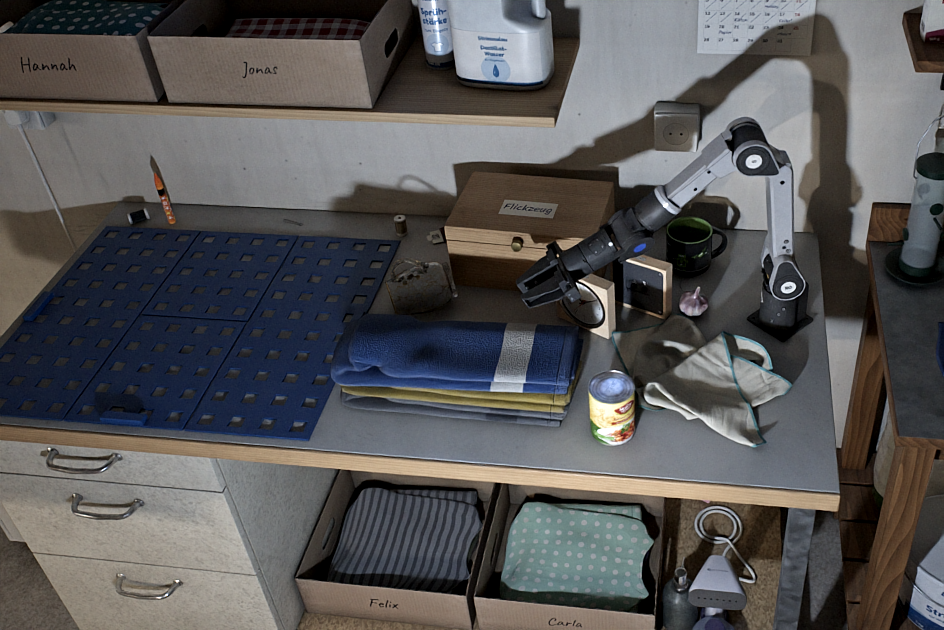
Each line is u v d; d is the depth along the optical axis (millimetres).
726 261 2037
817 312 1899
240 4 1955
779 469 1602
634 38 1891
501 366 1674
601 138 2038
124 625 2199
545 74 1732
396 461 1660
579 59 1935
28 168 2314
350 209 2248
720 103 1949
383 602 2165
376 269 2067
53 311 2010
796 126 1955
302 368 1840
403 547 2284
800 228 2101
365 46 1668
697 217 2010
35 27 1823
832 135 1956
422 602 2143
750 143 1592
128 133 2208
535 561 2230
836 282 2174
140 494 1881
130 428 1745
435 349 1717
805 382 1753
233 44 1679
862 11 1794
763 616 2174
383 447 1681
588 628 2110
